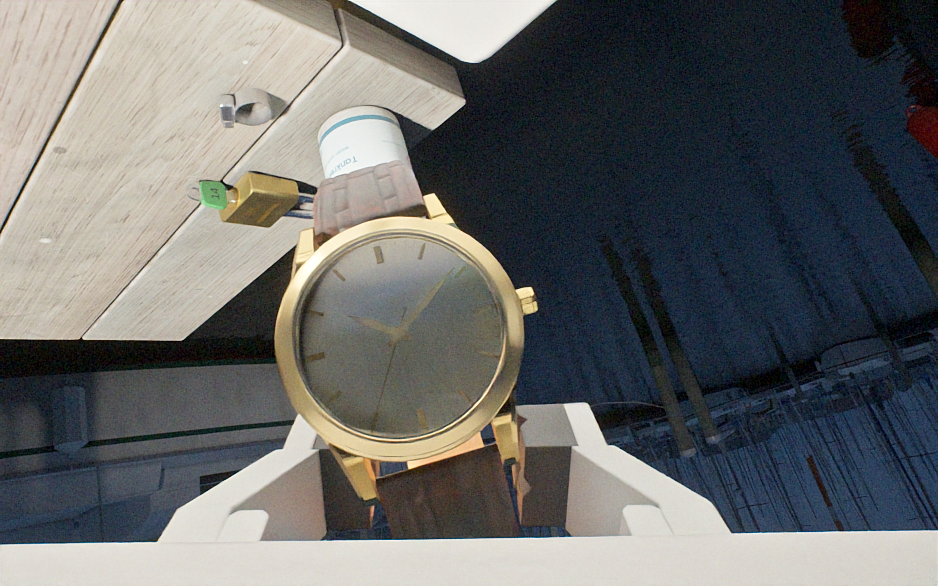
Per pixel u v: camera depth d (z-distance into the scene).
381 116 0.391
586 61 3.068
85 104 0.327
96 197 0.406
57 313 0.550
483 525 0.092
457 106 0.420
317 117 0.391
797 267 9.254
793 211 6.452
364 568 0.065
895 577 0.063
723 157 4.639
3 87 0.302
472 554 0.067
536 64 2.986
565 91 3.268
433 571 0.064
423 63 0.398
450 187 3.942
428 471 0.091
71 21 0.278
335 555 0.067
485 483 0.091
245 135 0.388
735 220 6.207
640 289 7.882
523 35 2.762
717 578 0.063
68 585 0.062
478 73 2.934
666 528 0.081
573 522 0.106
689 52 3.226
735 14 3.022
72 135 0.346
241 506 0.087
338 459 0.088
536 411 0.114
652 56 3.174
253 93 0.348
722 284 8.948
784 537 0.070
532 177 4.116
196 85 0.336
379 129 0.385
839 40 3.504
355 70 0.359
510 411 0.089
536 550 0.068
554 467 0.104
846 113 4.476
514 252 5.374
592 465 0.098
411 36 2.583
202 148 0.388
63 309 0.546
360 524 0.107
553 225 5.024
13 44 0.281
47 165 0.364
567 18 2.732
